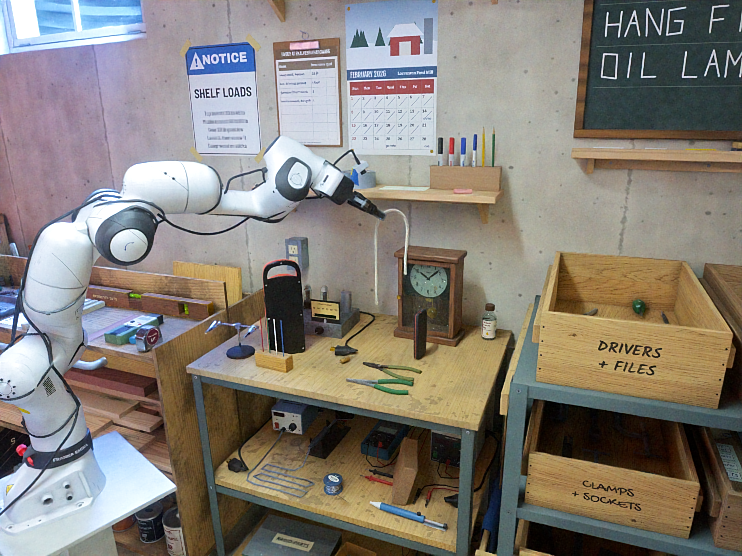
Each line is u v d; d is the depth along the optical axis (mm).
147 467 1253
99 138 1988
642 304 1349
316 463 1559
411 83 1501
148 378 1840
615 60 1295
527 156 1443
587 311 1378
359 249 1714
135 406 1782
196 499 1604
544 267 1512
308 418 1717
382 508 1359
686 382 940
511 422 1066
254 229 1843
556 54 1346
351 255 1731
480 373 1335
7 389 957
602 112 1339
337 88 1581
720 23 1194
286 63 1618
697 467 1134
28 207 2247
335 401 1240
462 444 1155
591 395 992
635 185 1365
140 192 1014
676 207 1344
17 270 1994
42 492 1073
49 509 1089
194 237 1952
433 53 1456
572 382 1019
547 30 1337
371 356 1438
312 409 1744
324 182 1283
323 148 1660
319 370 1362
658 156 1252
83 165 2057
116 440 1360
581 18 1302
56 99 2014
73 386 1903
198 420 1444
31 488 1065
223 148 1794
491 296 1595
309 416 1724
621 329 956
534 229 1492
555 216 1461
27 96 2067
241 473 1517
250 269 1898
